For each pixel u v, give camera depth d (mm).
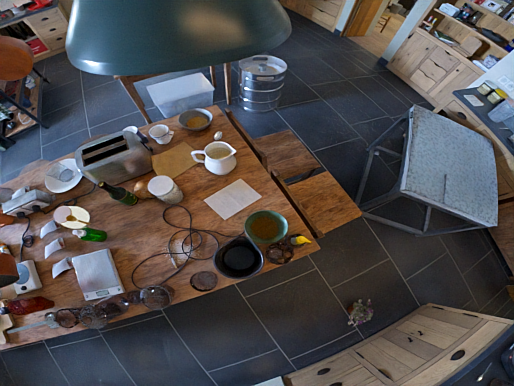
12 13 1683
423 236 1726
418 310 1465
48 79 2244
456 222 1878
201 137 981
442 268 1705
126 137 750
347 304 1575
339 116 2239
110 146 732
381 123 2253
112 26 148
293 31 2940
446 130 1291
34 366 1167
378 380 887
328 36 2955
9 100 1442
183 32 162
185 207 862
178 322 1462
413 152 1186
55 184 852
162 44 166
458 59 1790
